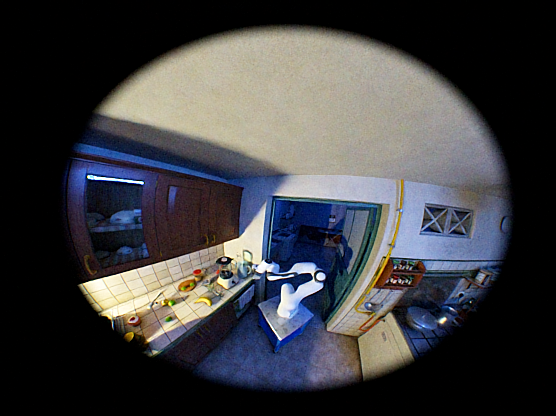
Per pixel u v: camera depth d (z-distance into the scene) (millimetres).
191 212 538
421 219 425
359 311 487
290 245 2509
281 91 122
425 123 97
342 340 449
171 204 418
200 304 419
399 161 300
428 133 117
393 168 374
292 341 489
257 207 915
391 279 448
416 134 141
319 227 3864
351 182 622
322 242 3808
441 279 284
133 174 220
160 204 360
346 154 367
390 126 156
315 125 228
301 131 266
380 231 589
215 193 693
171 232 424
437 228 386
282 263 2329
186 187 487
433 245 370
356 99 114
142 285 300
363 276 603
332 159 439
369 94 92
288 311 535
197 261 790
